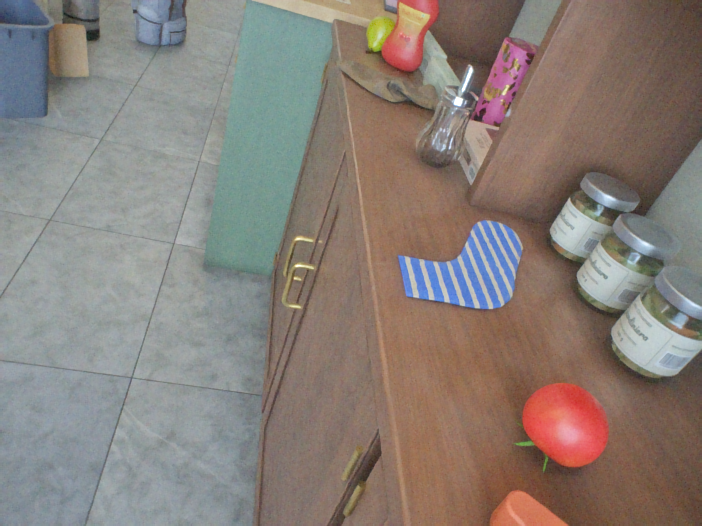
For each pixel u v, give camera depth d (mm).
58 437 1302
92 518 1188
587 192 685
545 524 372
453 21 1333
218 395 1512
